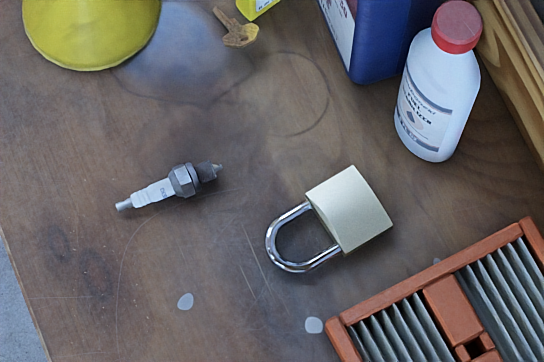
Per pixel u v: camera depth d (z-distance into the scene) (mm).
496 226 818
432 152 813
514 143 836
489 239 792
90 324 801
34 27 852
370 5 727
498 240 792
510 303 790
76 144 841
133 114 848
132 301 806
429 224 819
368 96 849
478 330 773
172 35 866
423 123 777
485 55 842
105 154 839
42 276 812
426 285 785
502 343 786
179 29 868
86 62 850
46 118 848
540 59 758
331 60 858
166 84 854
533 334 777
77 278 811
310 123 843
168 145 840
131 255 816
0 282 1739
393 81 852
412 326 789
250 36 837
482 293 787
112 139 842
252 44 863
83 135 843
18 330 1717
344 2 769
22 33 869
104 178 833
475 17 676
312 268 799
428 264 810
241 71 856
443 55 701
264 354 793
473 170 830
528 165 831
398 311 781
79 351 795
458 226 818
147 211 825
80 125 846
